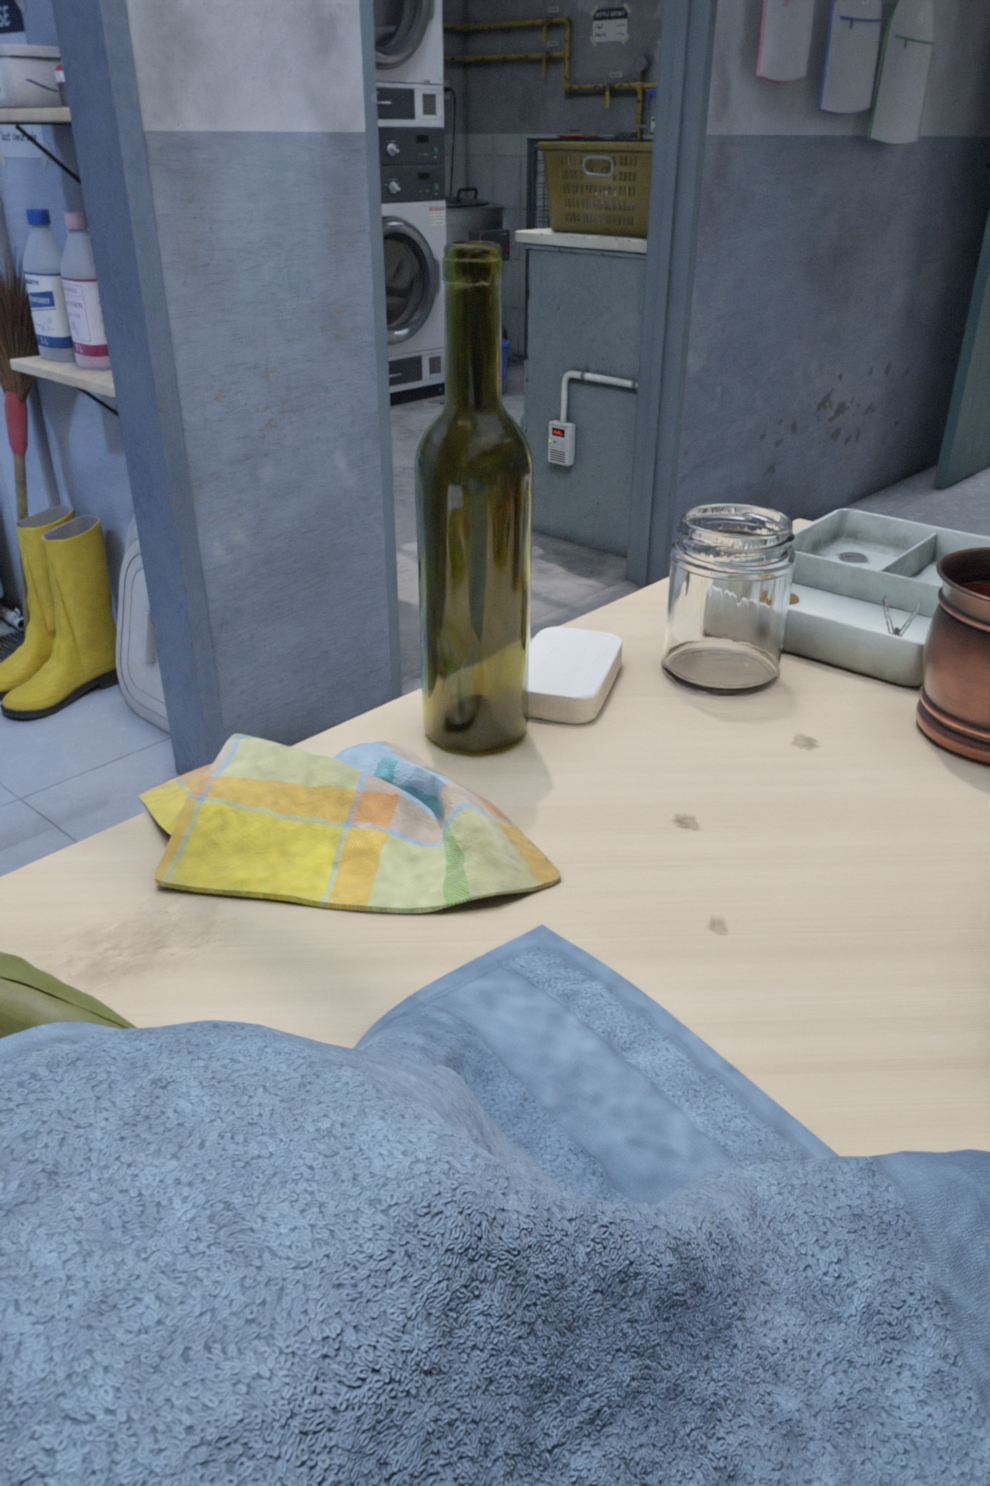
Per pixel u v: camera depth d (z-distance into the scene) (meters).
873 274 3.295
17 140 2.076
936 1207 0.256
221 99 1.621
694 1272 0.216
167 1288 0.169
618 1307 0.202
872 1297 0.246
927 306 3.647
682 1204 0.226
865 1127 0.374
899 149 3.159
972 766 0.589
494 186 5.891
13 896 0.485
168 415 1.722
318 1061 0.216
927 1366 0.240
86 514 2.431
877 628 0.743
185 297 1.683
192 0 1.542
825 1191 0.257
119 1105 0.203
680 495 2.910
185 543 1.823
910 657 0.660
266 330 1.808
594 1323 0.198
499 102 5.681
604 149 2.816
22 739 2.250
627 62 5.124
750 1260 0.236
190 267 1.672
